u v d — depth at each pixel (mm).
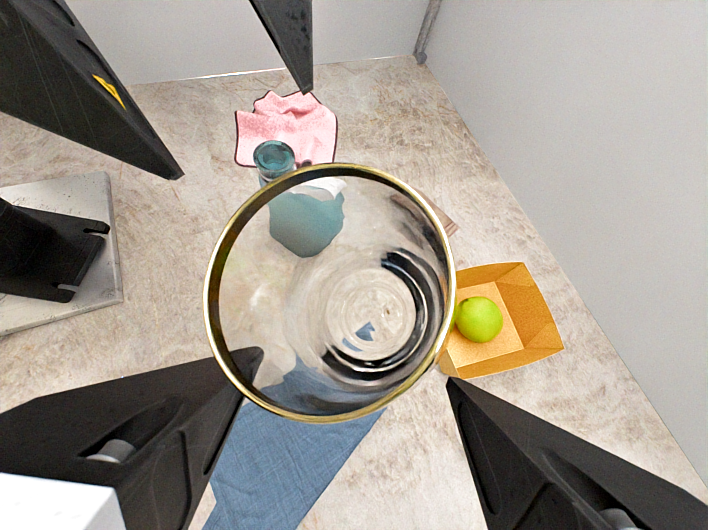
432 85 664
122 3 439
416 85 656
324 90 608
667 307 388
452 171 570
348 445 353
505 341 448
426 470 367
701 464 404
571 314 483
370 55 661
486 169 585
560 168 466
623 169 389
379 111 607
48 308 365
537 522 55
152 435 52
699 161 322
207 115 539
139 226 438
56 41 66
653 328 410
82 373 356
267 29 83
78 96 71
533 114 482
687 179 335
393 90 639
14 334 362
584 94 405
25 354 355
